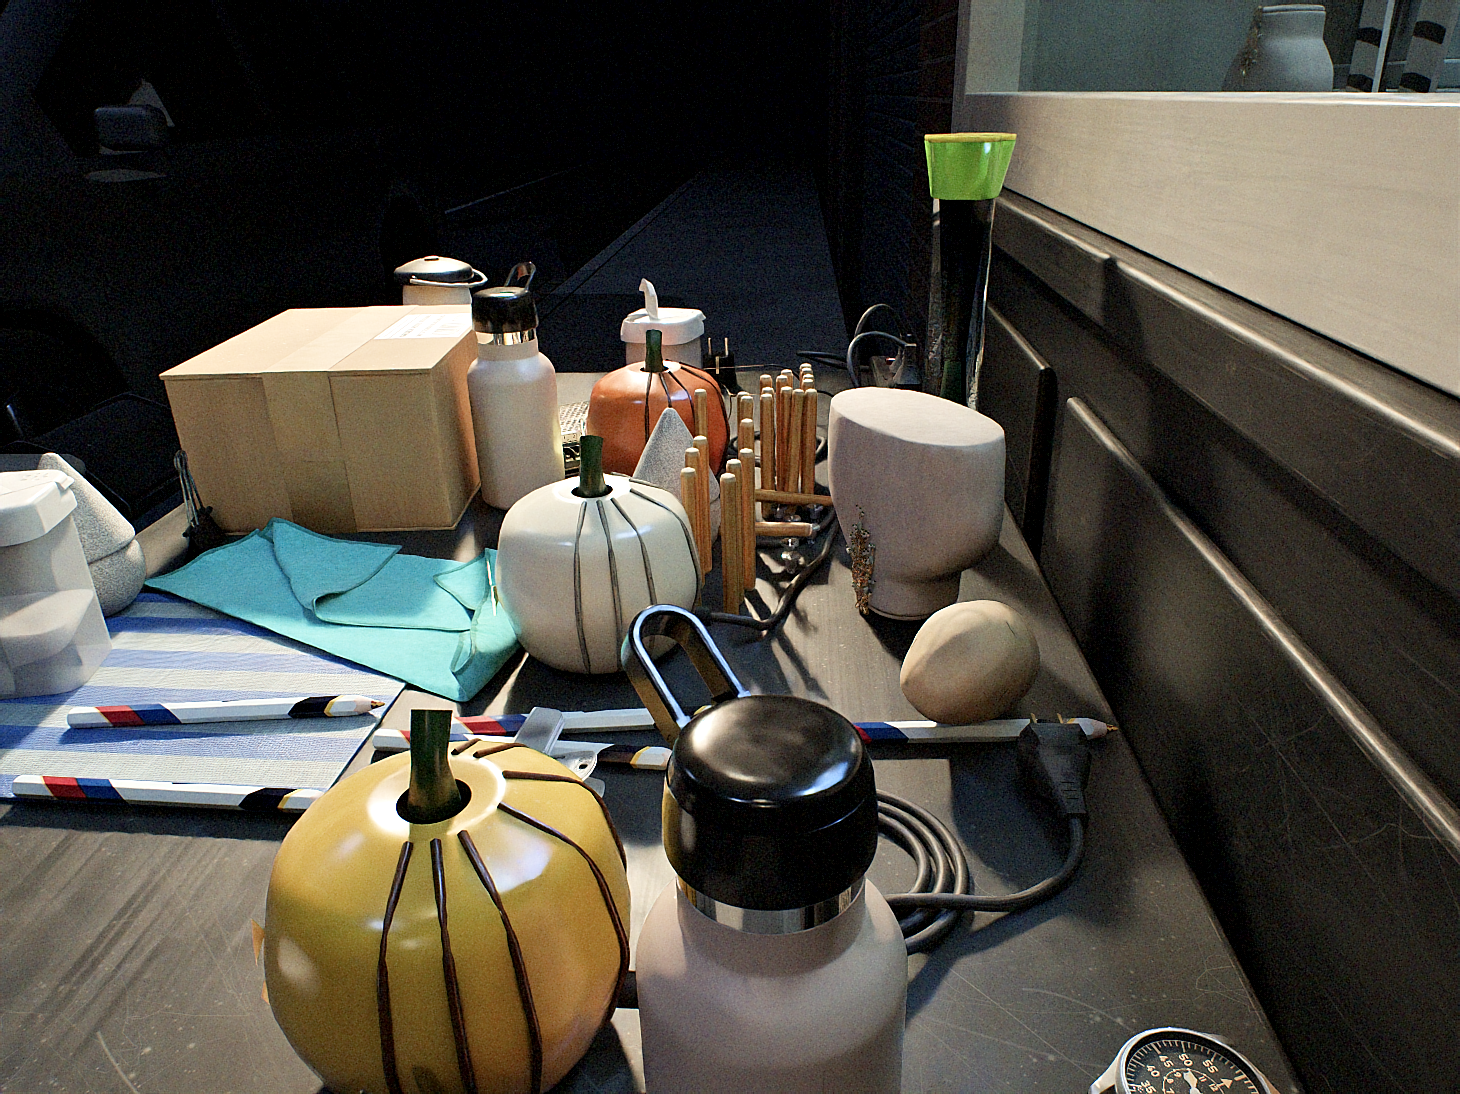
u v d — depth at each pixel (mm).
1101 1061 353
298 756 525
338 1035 295
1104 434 644
